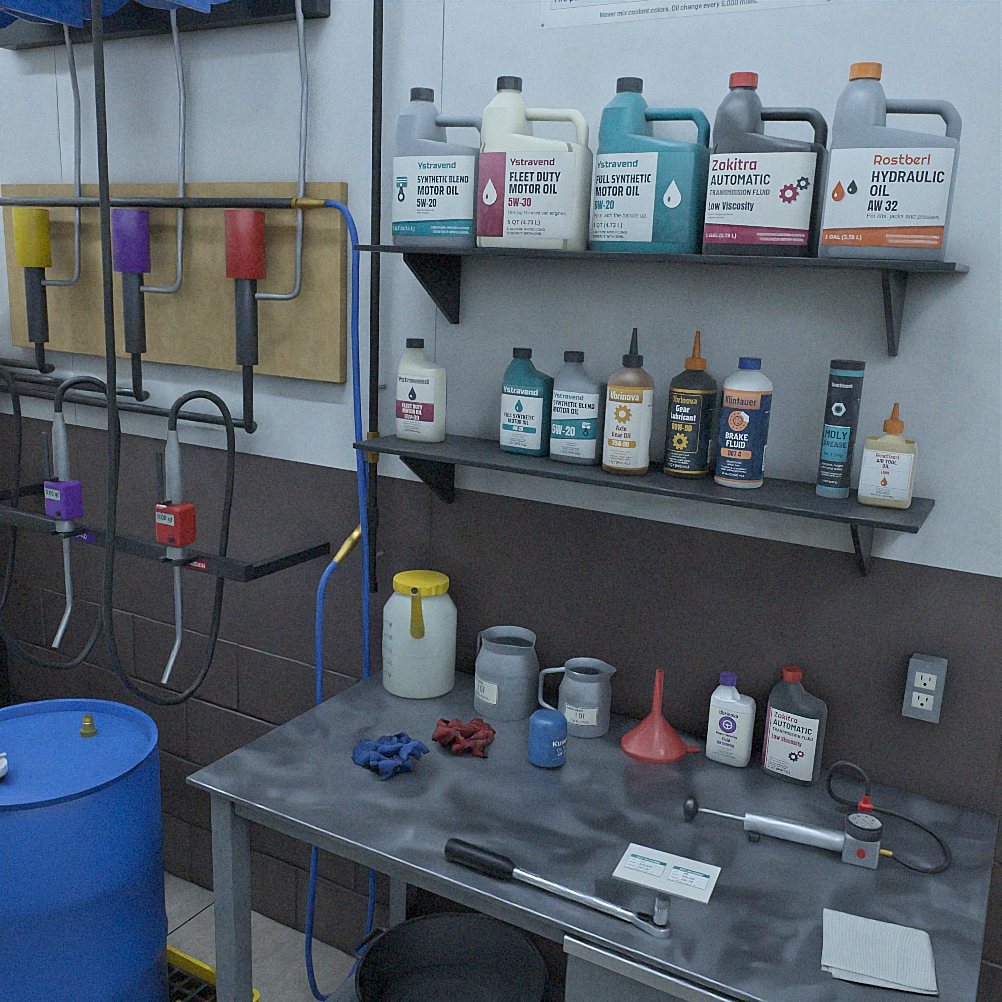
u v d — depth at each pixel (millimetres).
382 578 2372
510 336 2083
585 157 1785
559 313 2018
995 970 1822
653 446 1970
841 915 1464
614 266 1942
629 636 2073
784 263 1554
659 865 1572
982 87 1583
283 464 2462
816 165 1590
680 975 1348
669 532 1986
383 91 2128
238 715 2703
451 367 2169
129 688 2128
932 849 1658
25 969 1922
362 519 2244
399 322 2215
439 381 2053
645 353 1943
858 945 1400
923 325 1688
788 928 1440
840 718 1883
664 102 1836
